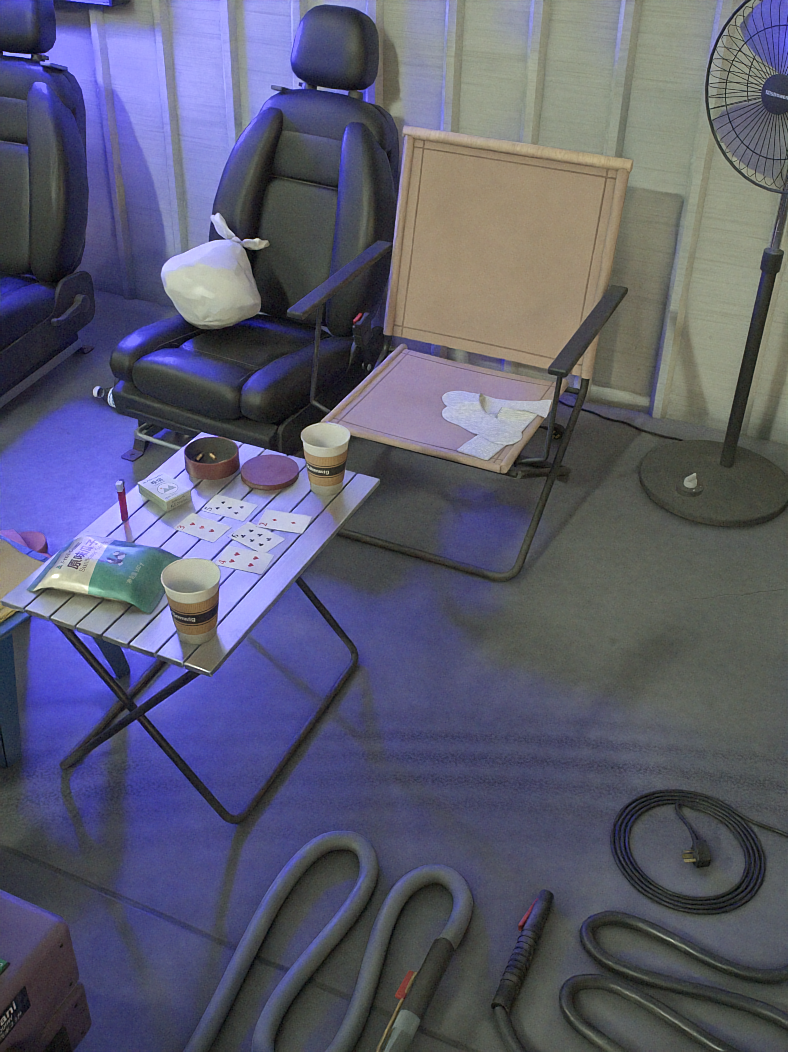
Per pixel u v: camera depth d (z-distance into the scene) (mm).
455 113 3022
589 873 1931
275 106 2992
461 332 2842
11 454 2998
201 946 1800
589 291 2672
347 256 2915
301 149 2974
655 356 3151
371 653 2380
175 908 1857
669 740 2191
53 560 1923
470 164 2694
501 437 2532
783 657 2397
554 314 2733
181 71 3310
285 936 1818
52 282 3289
